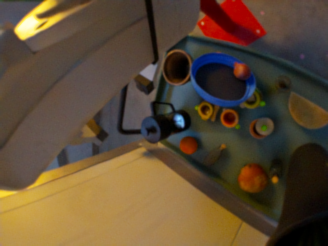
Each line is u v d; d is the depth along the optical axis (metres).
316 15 0.573
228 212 0.468
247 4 0.897
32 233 0.237
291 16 0.711
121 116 0.575
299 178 0.208
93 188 0.441
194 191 0.536
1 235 0.177
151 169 0.593
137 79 0.144
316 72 0.706
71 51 0.058
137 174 0.551
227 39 1.081
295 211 0.144
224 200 0.515
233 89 0.383
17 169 0.058
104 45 0.068
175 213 0.435
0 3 0.638
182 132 0.613
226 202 0.507
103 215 0.370
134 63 0.094
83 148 2.394
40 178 0.393
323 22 0.555
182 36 0.118
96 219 0.352
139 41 0.085
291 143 0.354
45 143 0.070
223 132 0.498
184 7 0.095
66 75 0.061
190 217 0.431
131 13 0.070
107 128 2.620
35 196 0.334
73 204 0.367
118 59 0.081
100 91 0.085
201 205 0.482
